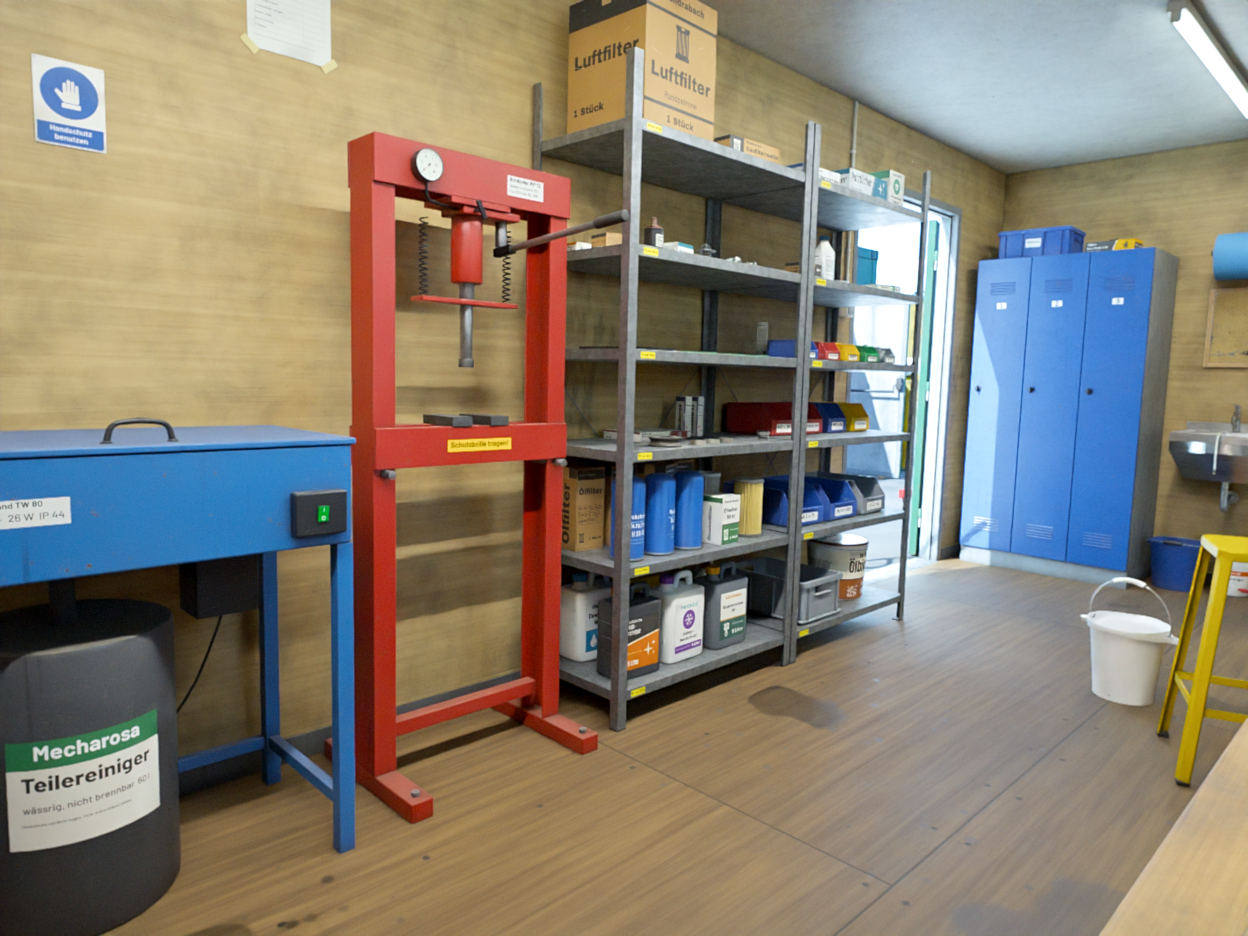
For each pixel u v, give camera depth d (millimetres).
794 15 3018
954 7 2920
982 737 2521
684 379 3247
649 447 2584
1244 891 320
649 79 2404
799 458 3045
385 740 2085
